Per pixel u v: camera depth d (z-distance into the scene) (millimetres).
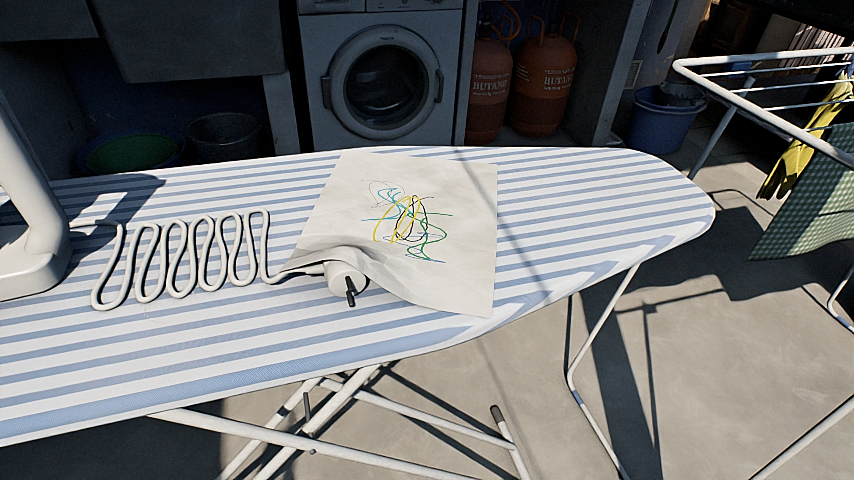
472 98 2294
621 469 1195
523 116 2485
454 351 1470
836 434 1307
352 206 572
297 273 482
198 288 460
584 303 1647
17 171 396
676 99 2354
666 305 1655
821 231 811
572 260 514
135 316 431
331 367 409
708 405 1360
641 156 696
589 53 2338
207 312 438
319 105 1856
